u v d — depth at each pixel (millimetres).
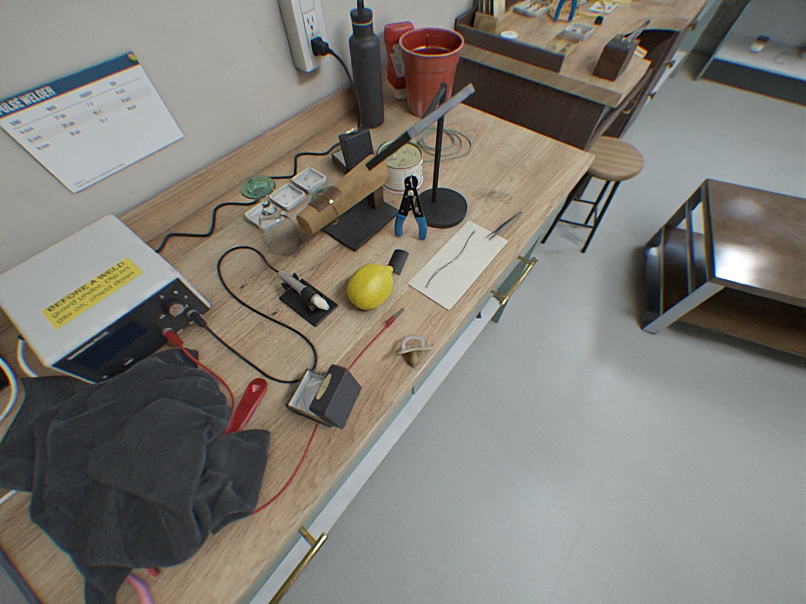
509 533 1173
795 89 2532
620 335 1570
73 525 419
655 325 1513
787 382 1446
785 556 1135
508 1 1250
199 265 662
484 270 649
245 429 498
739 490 1236
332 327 587
